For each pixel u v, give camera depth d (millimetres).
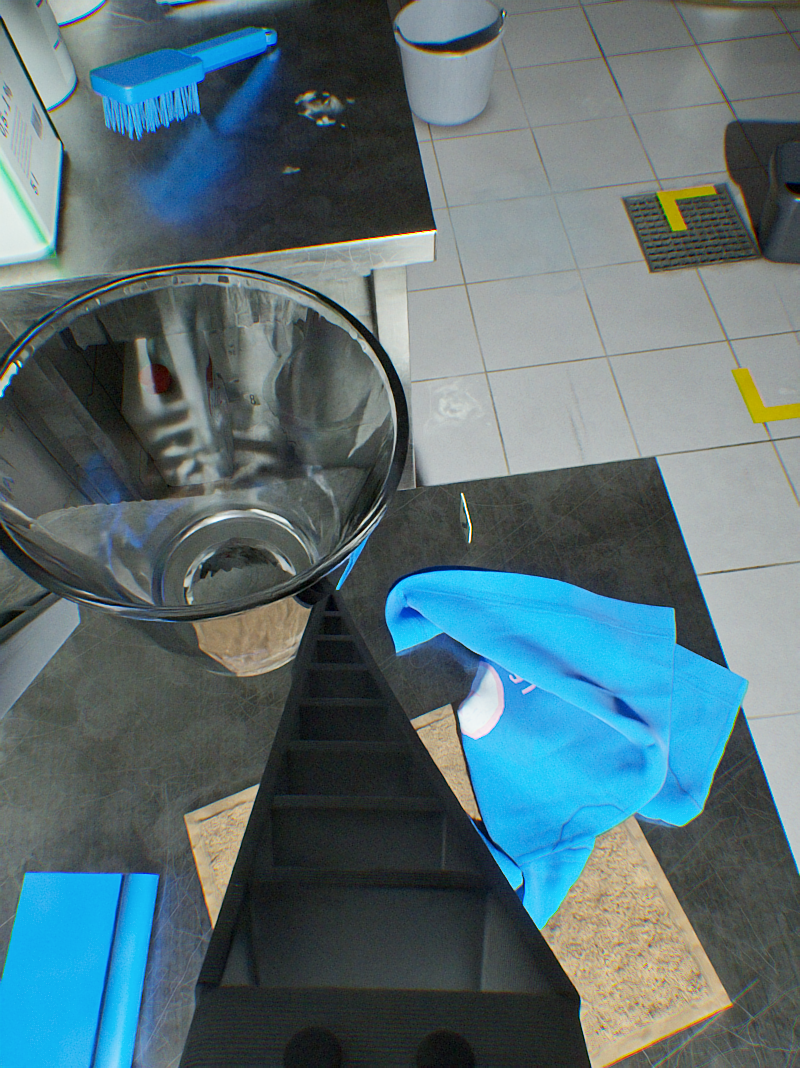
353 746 99
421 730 516
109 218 786
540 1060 56
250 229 766
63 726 537
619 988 440
